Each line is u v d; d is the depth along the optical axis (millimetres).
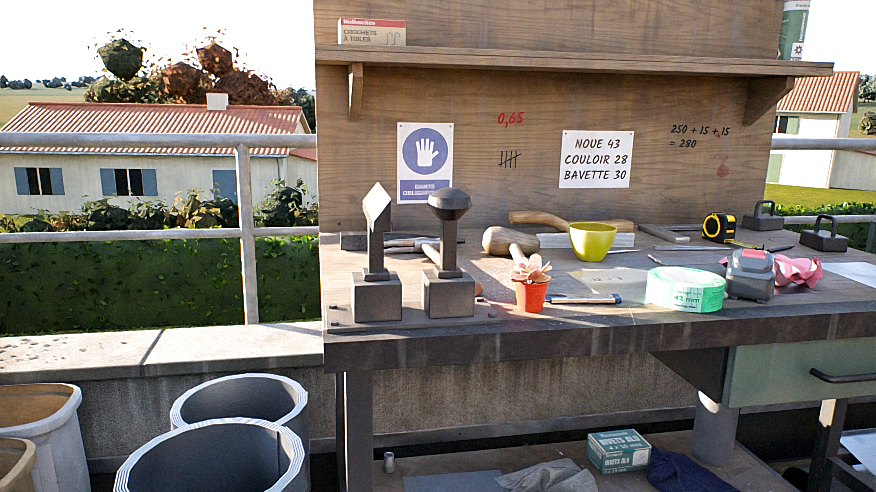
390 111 1452
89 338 1699
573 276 1150
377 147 1466
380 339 831
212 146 1698
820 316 969
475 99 1485
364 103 1435
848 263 1287
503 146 1527
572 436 1866
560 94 1524
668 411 1909
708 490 1528
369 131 1453
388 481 1542
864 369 1027
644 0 1509
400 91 1445
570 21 1485
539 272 927
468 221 1556
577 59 1338
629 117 1575
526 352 880
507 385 1783
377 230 792
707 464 1642
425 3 1409
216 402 1460
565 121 1543
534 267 960
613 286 1092
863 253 1381
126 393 1567
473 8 1433
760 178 1695
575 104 1538
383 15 1397
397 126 1462
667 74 1537
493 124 1509
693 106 1603
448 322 882
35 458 1191
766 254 1014
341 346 822
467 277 906
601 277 1147
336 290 1041
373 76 1425
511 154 1535
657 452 1667
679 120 1605
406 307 939
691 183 1656
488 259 1264
